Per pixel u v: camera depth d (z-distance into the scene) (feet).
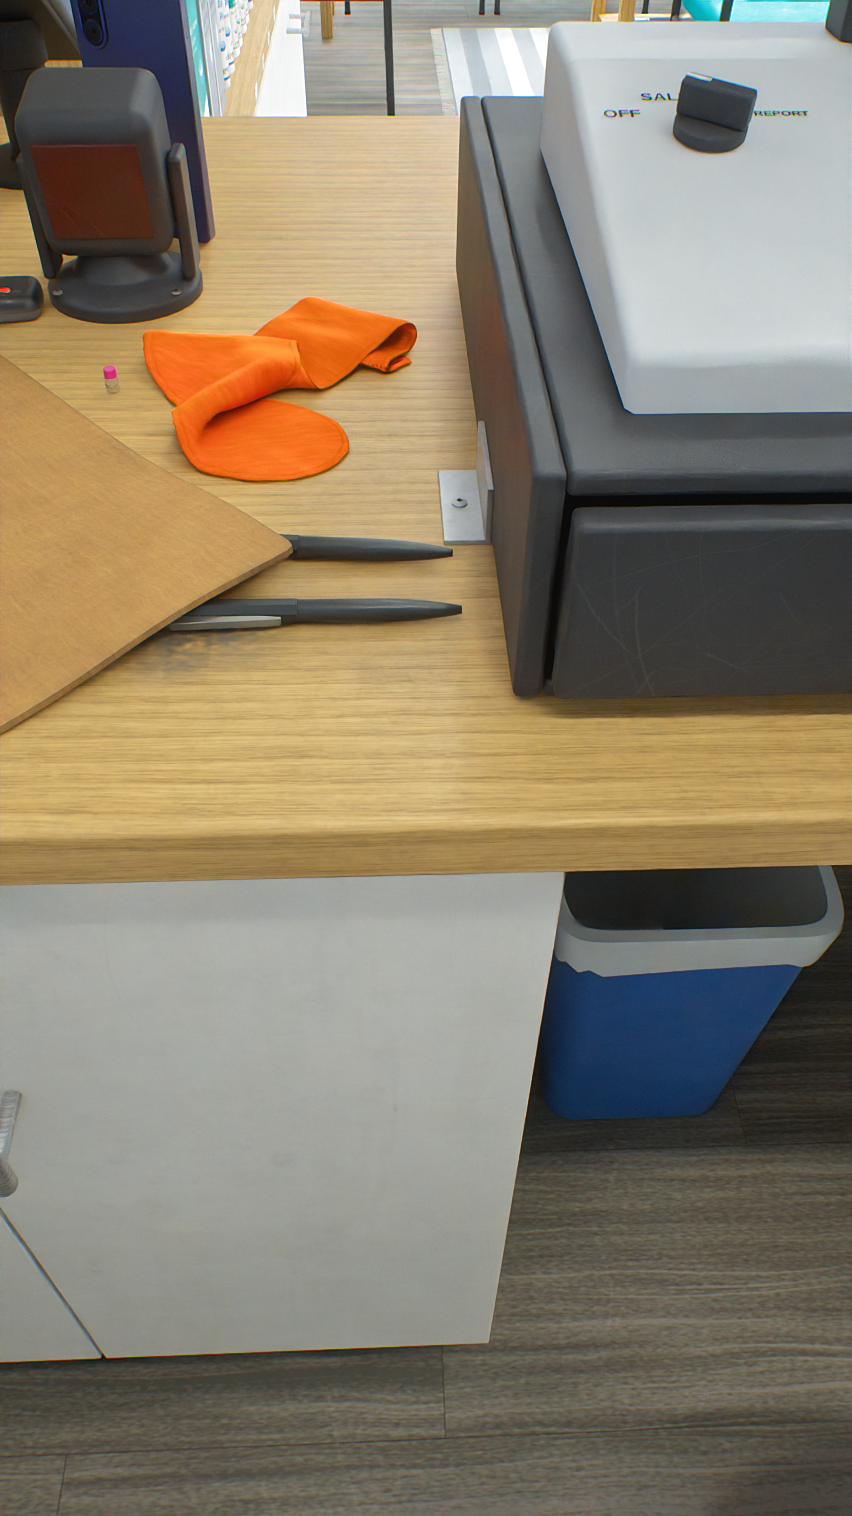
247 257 2.401
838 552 1.211
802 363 1.229
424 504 1.743
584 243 1.464
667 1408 3.064
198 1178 2.062
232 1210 2.179
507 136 1.933
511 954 1.552
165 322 2.178
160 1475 2.942
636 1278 3.303
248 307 2.229
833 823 1.304
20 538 1.642
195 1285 2.483
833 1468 2.968
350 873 1.338
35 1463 2.959
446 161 2.833
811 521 1.188
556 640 1.333
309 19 6.983
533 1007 1.659
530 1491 2.925
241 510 1.726
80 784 1.321
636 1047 3.229
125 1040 1.683
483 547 1.664
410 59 12.286
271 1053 1.730
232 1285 2.493
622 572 1.220
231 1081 1.791
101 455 1.810
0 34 2.508
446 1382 3.104
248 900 1.435
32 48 2.552
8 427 1.872
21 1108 1.831
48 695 1.396
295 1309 2.631
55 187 2.015
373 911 1.464
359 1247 2.352
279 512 1.723
